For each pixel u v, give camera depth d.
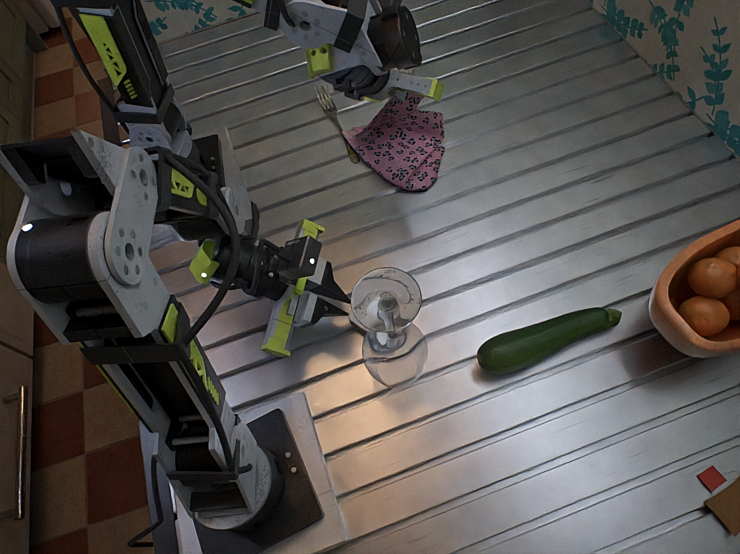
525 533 0.583
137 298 0.347
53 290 0.317
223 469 0.476
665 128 0.833
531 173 0.818
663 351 0.663
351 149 0.876
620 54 0.922
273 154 0.895
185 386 0.416
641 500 0.586
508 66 0.937
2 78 1.943
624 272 0.721
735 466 0.592
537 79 0.914
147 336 0.419
